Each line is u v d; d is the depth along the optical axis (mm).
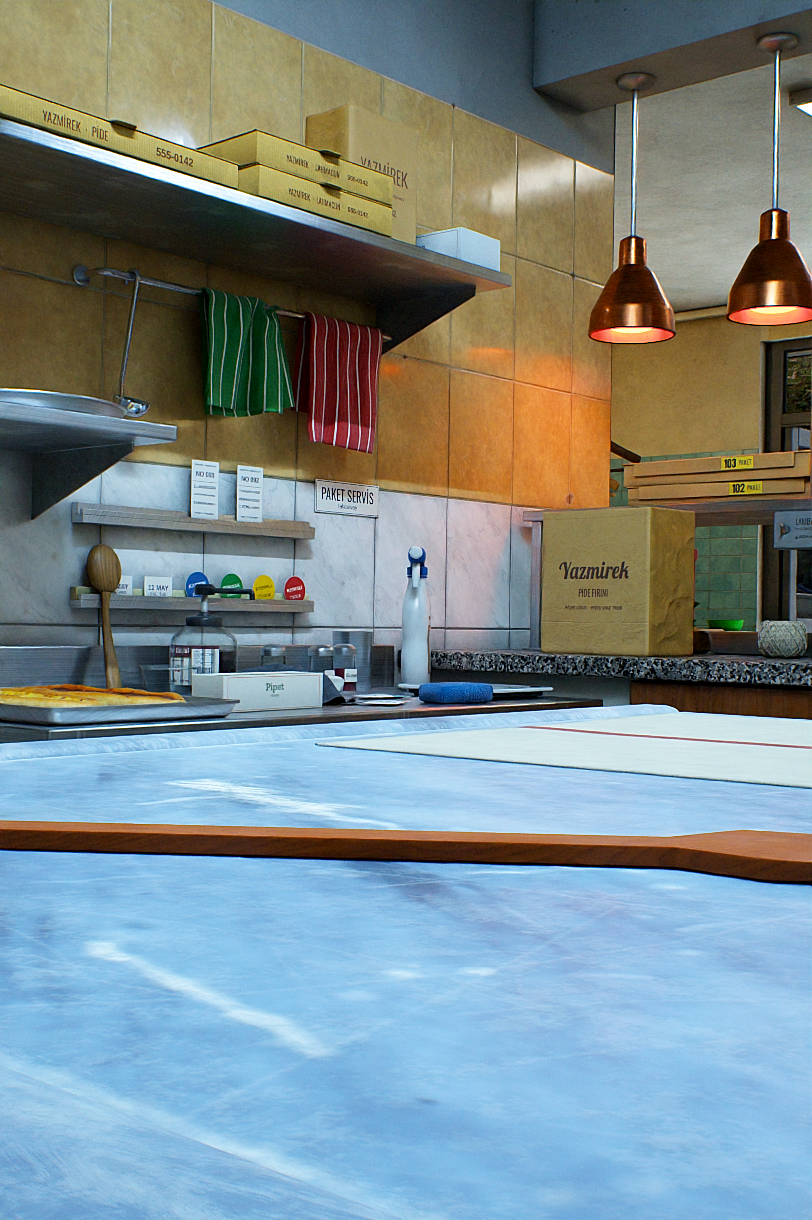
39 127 1827
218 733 783
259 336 2423
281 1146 186
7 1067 216
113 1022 241
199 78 2413
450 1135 191
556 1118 198
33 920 320
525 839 408
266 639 2536
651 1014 252
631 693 2447
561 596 2662
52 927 314
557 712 1013
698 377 8393
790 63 4676
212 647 2264
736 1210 168
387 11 2760
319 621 2634
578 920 330
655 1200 170
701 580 8357
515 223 3065
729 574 8239
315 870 390
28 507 2171
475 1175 177
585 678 2534
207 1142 187
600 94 3137
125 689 1947
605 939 311
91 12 2249
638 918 333
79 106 2234
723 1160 184
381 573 2757
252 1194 158
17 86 2151
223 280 2455
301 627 2601
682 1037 238
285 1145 186
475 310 2965
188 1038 233
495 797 557
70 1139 173
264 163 2117
